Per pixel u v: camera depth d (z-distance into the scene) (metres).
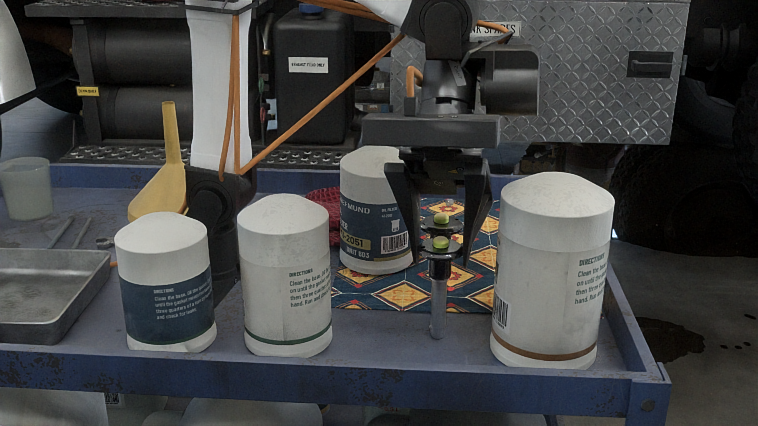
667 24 2.347
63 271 0.972
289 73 2.585
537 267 0.730
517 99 0.780
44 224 1.131
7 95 2.637
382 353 0.816
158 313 0.775
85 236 1.092
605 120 2.473
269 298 0.771
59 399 0.922
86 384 0.757
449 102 0.798
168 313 0.777
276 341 0.788
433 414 0.892
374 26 3.165
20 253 0.971
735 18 3.042
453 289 0.943
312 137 2.663
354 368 0.725
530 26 2.381
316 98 2.610
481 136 0.692
